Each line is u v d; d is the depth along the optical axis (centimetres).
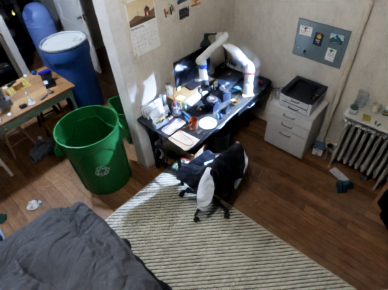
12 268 187.7
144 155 316.2
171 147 347.1
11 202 306.4
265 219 279.5
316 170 318.9
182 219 284.4
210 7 287.9
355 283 232.8
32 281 183.8
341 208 283.5
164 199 301.3
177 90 283.8
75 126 294.2
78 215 236.2
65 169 336.9
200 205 260.2
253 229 272.4
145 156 318.0
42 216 223.0
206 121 271.2
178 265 252.0
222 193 243.6
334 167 320.6
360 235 262.3
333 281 234.7
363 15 228.7
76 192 312.5
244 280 240.3
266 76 343.5
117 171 294.1
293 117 298.4
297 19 277.4
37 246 198.1
